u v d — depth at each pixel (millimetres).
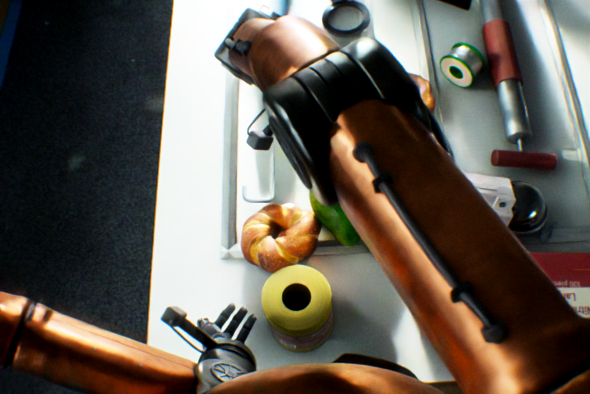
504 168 1015
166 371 636
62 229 1855
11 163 1963
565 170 1007
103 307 1746
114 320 1728
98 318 1733
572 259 875
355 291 941
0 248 1838
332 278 951
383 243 396
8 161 1967
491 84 1085
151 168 1927
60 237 1844
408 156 405
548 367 320
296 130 435
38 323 611
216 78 1118
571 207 979
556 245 954
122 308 1742
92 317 1735
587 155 1014
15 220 1876
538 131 1041
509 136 1006
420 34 1134
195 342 920
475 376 342
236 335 921
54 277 1791
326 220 943
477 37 1130
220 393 521
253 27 619
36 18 2222
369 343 907
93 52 2135
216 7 1190
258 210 1005
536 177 1005
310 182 466
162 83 2061
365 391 505
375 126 421
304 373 525
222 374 655
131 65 2101
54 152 1971
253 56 540
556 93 1071
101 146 1971
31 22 2215
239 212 1005
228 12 1181
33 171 1946
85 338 625
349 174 417
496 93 1076
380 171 396
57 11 2229
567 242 955
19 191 1918
